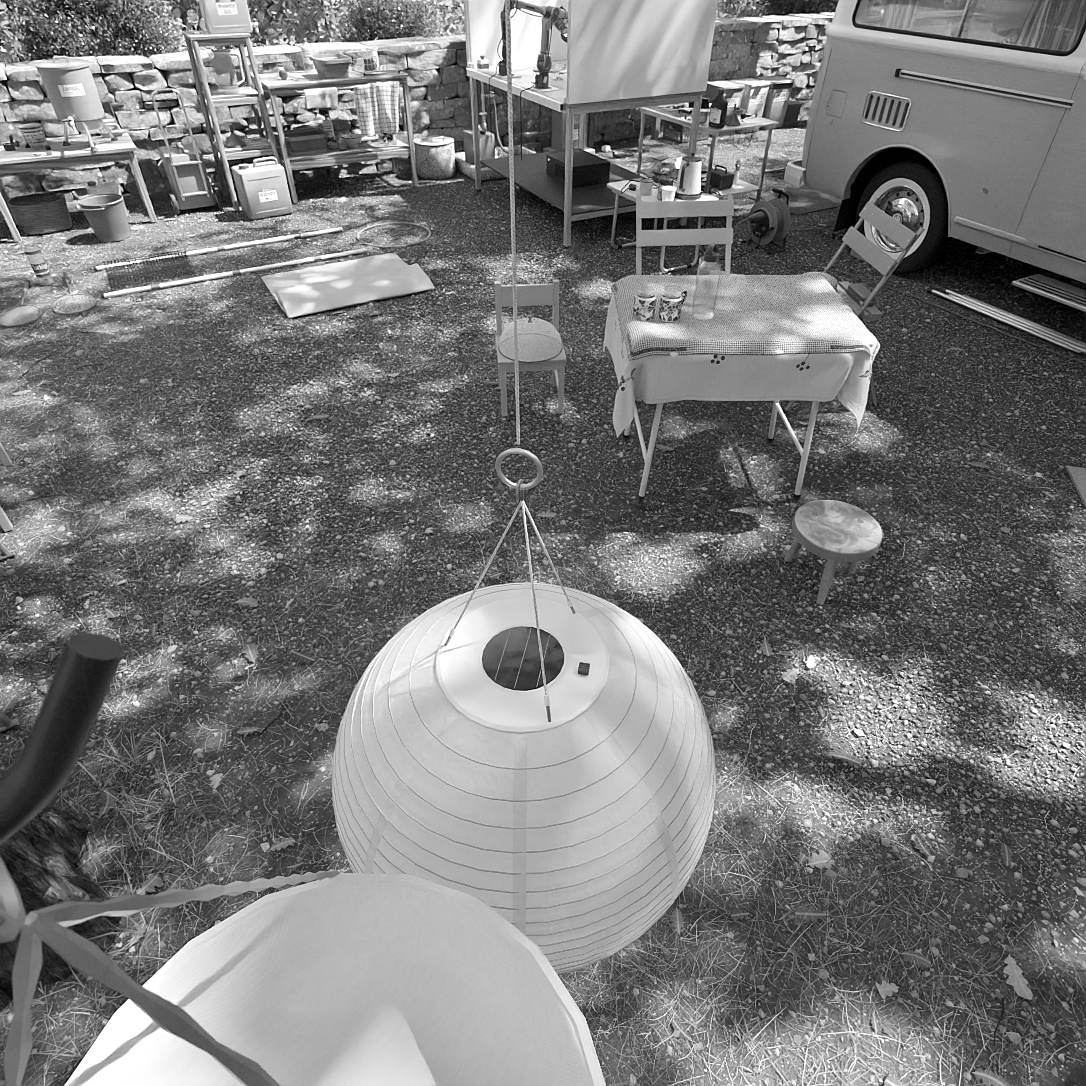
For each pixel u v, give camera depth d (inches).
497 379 141.88
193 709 82.68
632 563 101.63
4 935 4.29
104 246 196.25
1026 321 160.69
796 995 61.12
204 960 14.18
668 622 93.49
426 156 241.95
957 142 156.24
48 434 125.58
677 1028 59.03
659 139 293.63
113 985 5.37
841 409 134.00
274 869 68.84
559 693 24.88
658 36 173.69
